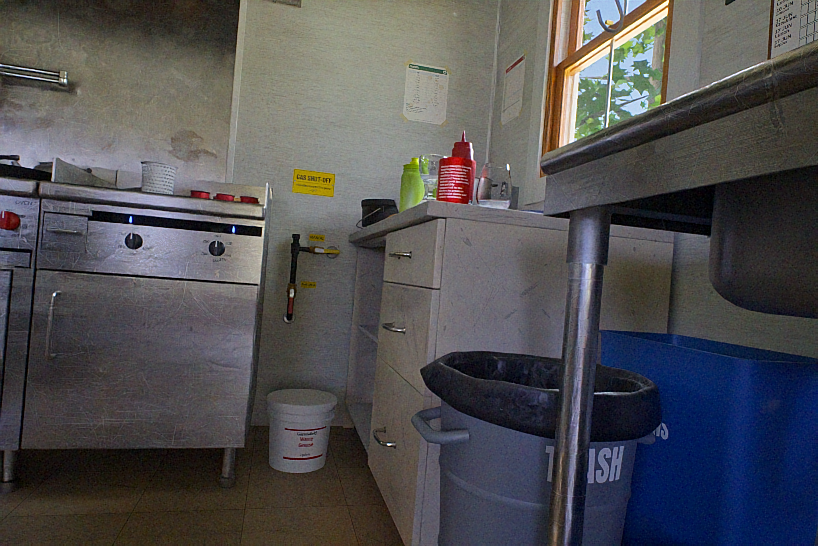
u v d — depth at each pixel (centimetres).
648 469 100.3
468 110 254.2
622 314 125.2
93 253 147.2
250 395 159.7
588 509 77.1
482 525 80.5
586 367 60.3
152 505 148.8
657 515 97.5
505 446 78.0
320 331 237.5
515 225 118.0
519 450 77.1
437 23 249.5
